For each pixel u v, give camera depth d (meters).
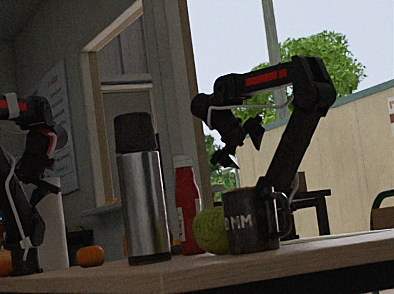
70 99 5.305
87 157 5.078
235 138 2.164
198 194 1.813
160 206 1.541
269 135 16.009
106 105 6.953
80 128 5.162
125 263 1.848
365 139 13.299
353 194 13.700
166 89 3.752
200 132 3.798
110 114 6.955
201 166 3.777
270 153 16.025
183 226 1.799
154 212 1.530
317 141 14.533
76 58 5.130
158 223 1.531
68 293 1.411
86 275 1.310
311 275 1.165
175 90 3.780
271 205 1.343
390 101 12.668
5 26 6.197
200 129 3.800
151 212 1.528
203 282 1.049
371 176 13.230
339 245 1.135
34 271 1.964
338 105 13.873
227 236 1.355
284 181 2.011
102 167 5.005
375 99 12.994
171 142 3.725
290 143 1.975
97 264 1.964
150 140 1.552
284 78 1.987
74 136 5.287
